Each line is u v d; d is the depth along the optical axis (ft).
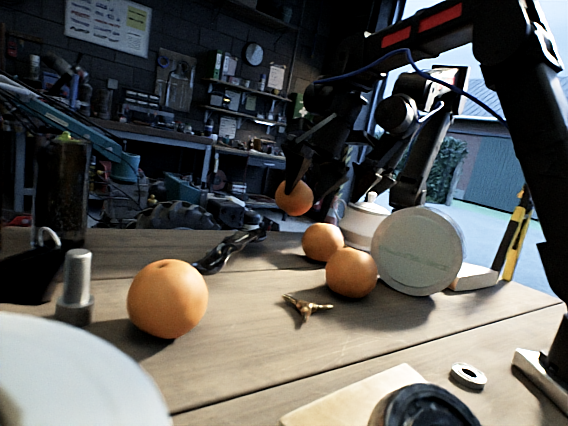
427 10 1.579
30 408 0.328
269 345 1.139
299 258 2.052
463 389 1.108
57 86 9.326
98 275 1.371
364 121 14.932
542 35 1.285
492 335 1.538
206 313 1.256
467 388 1.117
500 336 1.544
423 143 2.900
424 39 1.591
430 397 0.726
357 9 14.649
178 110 13.322
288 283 1.664
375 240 1.877
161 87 12.754
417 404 0.709
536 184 1.233
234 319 1.254
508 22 1.266
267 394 0.920
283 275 1.749
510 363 1.328
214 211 6.831
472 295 2.007
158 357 0.977
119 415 0.342
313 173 16.677
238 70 14.208
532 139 1.239
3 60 10.115
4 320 0.446
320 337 1.248
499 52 1.288
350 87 2.141
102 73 11.714
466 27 1.454
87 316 1.044
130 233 1.904
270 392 0.929
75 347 0.423
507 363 1.323
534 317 1.857
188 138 11.399
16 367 0.373
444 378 1.147
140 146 13.029
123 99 11.219
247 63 14.288
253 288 1.535
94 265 1.448
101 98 9.814
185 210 6.172
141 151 13.096
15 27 10.238
